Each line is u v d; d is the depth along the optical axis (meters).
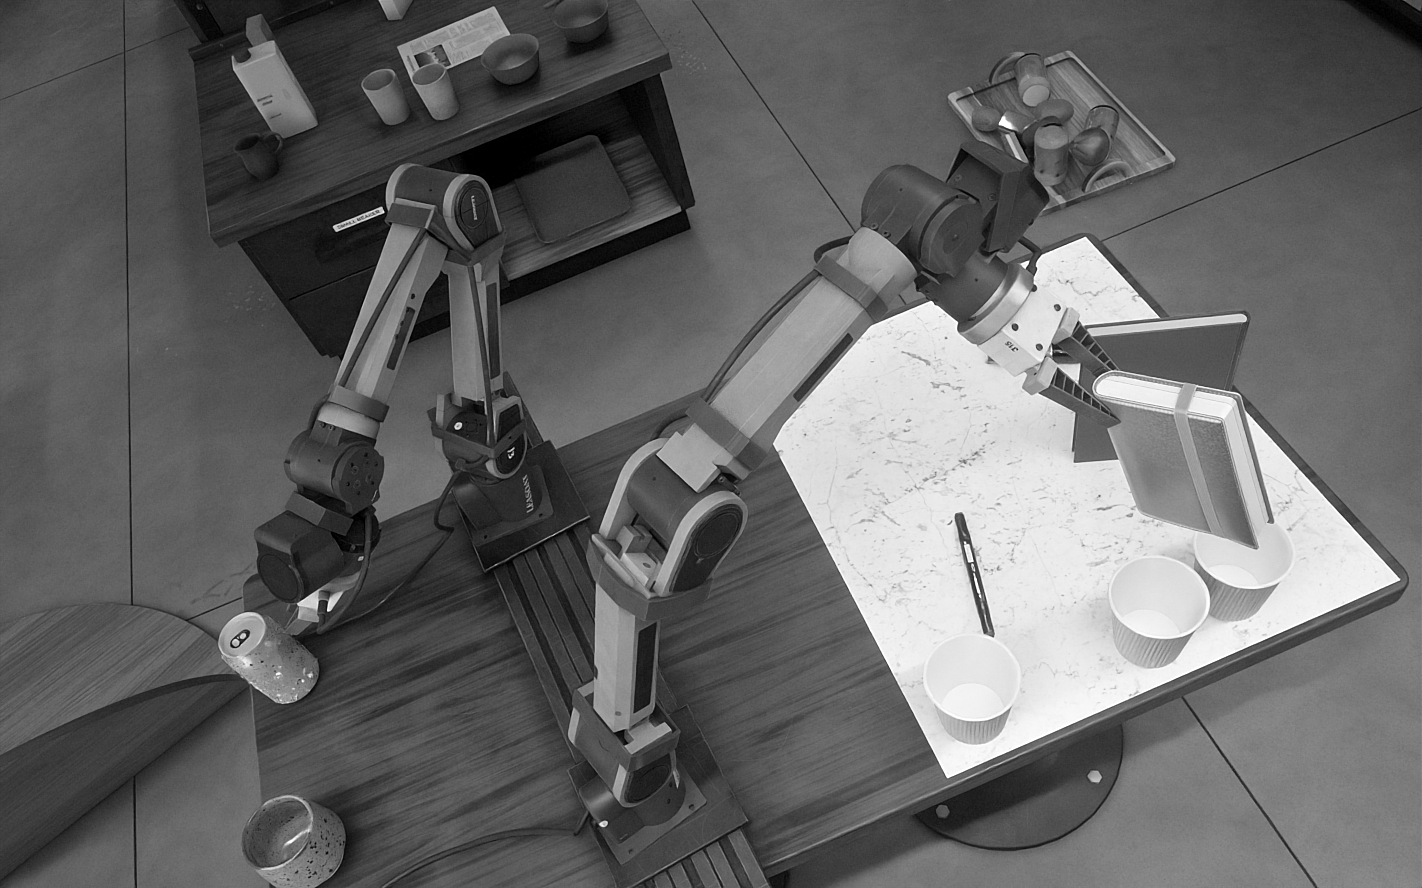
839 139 2.837
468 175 1.044
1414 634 1.804
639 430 1.419
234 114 2.462
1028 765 1.774
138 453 2.678
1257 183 2.455
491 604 1.307
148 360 2.879
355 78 2.448
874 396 1.372
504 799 1.158
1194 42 2.777
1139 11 2.894
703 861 1.037
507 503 1.275
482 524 1.304
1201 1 2.866
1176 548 1.170
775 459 1.347
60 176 3.508
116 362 2.901
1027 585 1.180
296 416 2.642
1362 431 2.041
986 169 0.836
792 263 2.605
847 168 2.764
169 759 2.148
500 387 1.198
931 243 0.777
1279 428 2.080
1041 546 1.204
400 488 2.440
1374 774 1.692
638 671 0.876
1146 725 1.806
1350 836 1.648
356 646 1.310
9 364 2.989
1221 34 2.774
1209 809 1.710
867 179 2.725
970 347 1.387
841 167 2.771
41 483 2.686
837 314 0.790
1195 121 2.610
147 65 3.824
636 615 0.813
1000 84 2.816
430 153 2.245
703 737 1.104
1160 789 1.742
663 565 0.798
